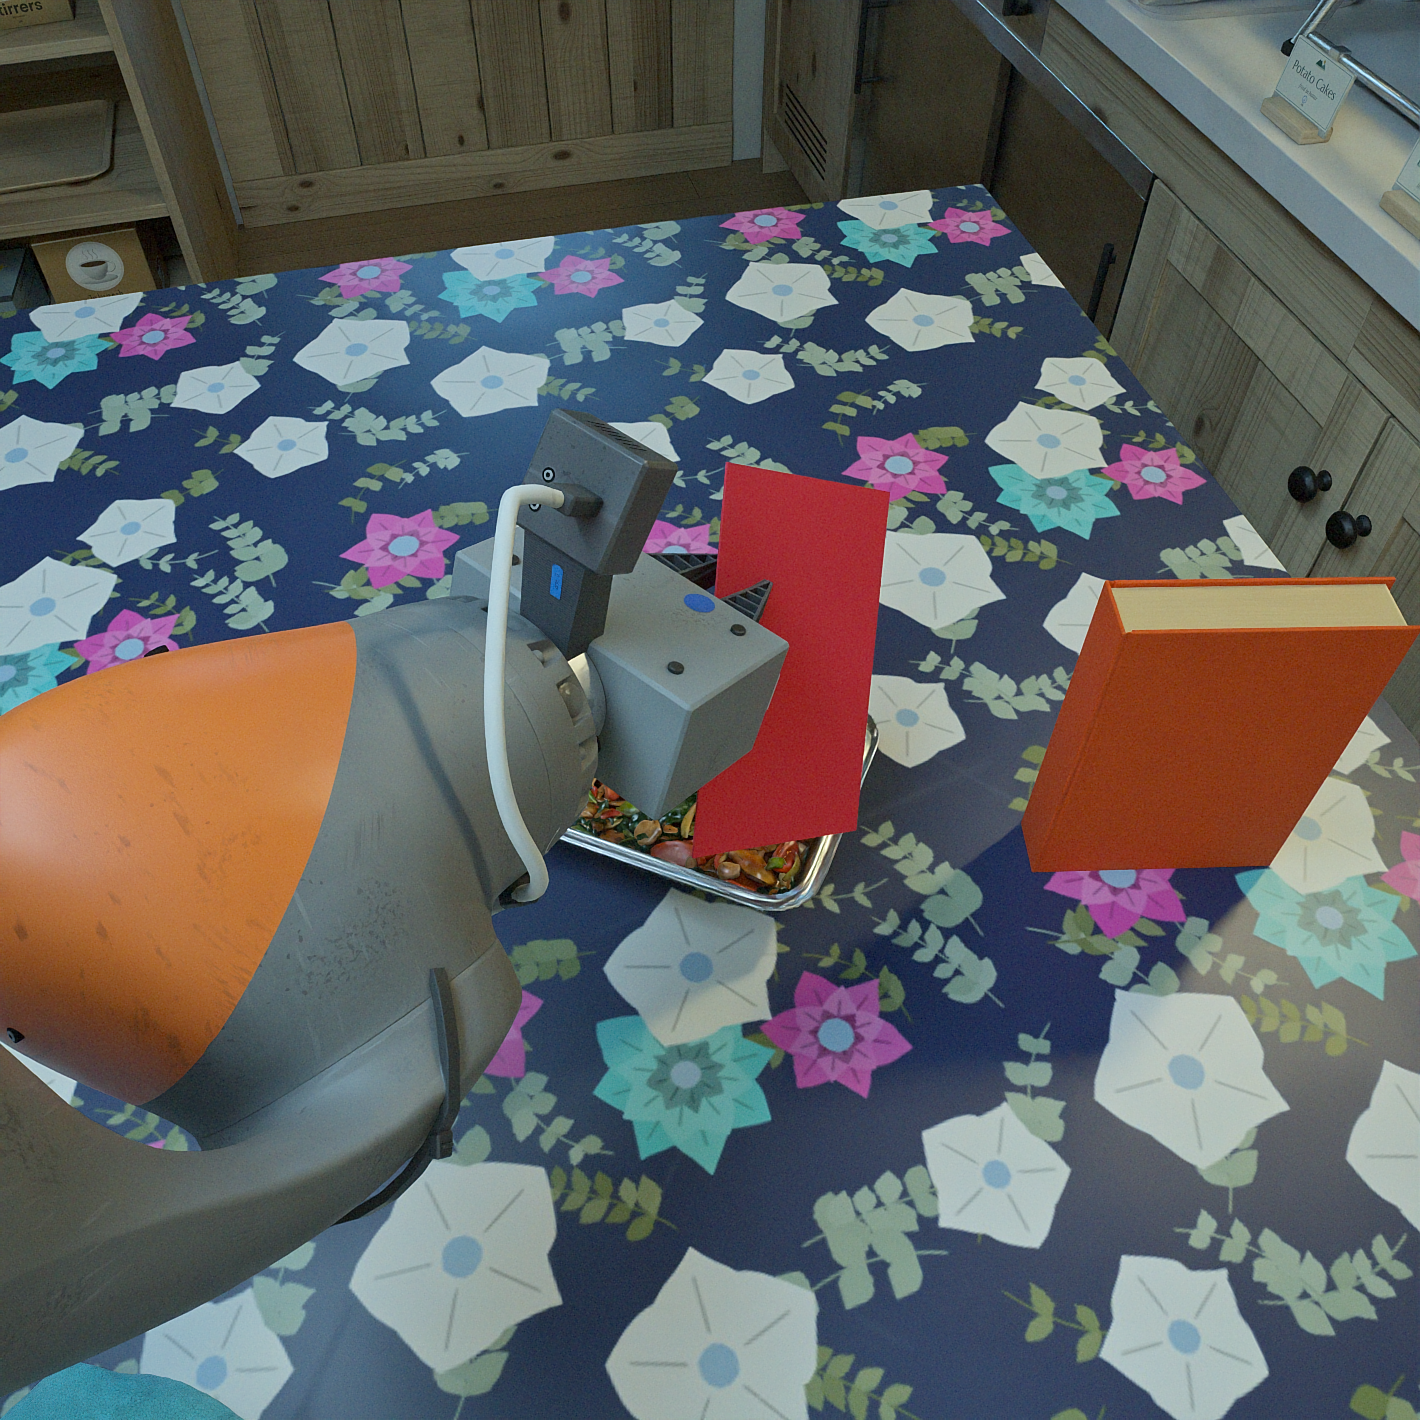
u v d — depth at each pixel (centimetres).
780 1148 61.9
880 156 211.0
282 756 32.2
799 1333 56.4
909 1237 59.1
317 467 95.6
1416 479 102.9
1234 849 71.1
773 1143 62.1
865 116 212.9
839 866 72.6
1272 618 57.6
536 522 41.8
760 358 104.9
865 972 68.2
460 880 35.4
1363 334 105.5
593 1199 60.3
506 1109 63.2
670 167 271.2
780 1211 59.9
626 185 269.0
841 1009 66.8
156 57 198.1
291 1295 57.3
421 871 33.7
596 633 45.2
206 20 226.3
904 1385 55.0
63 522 91.6
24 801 29.1
